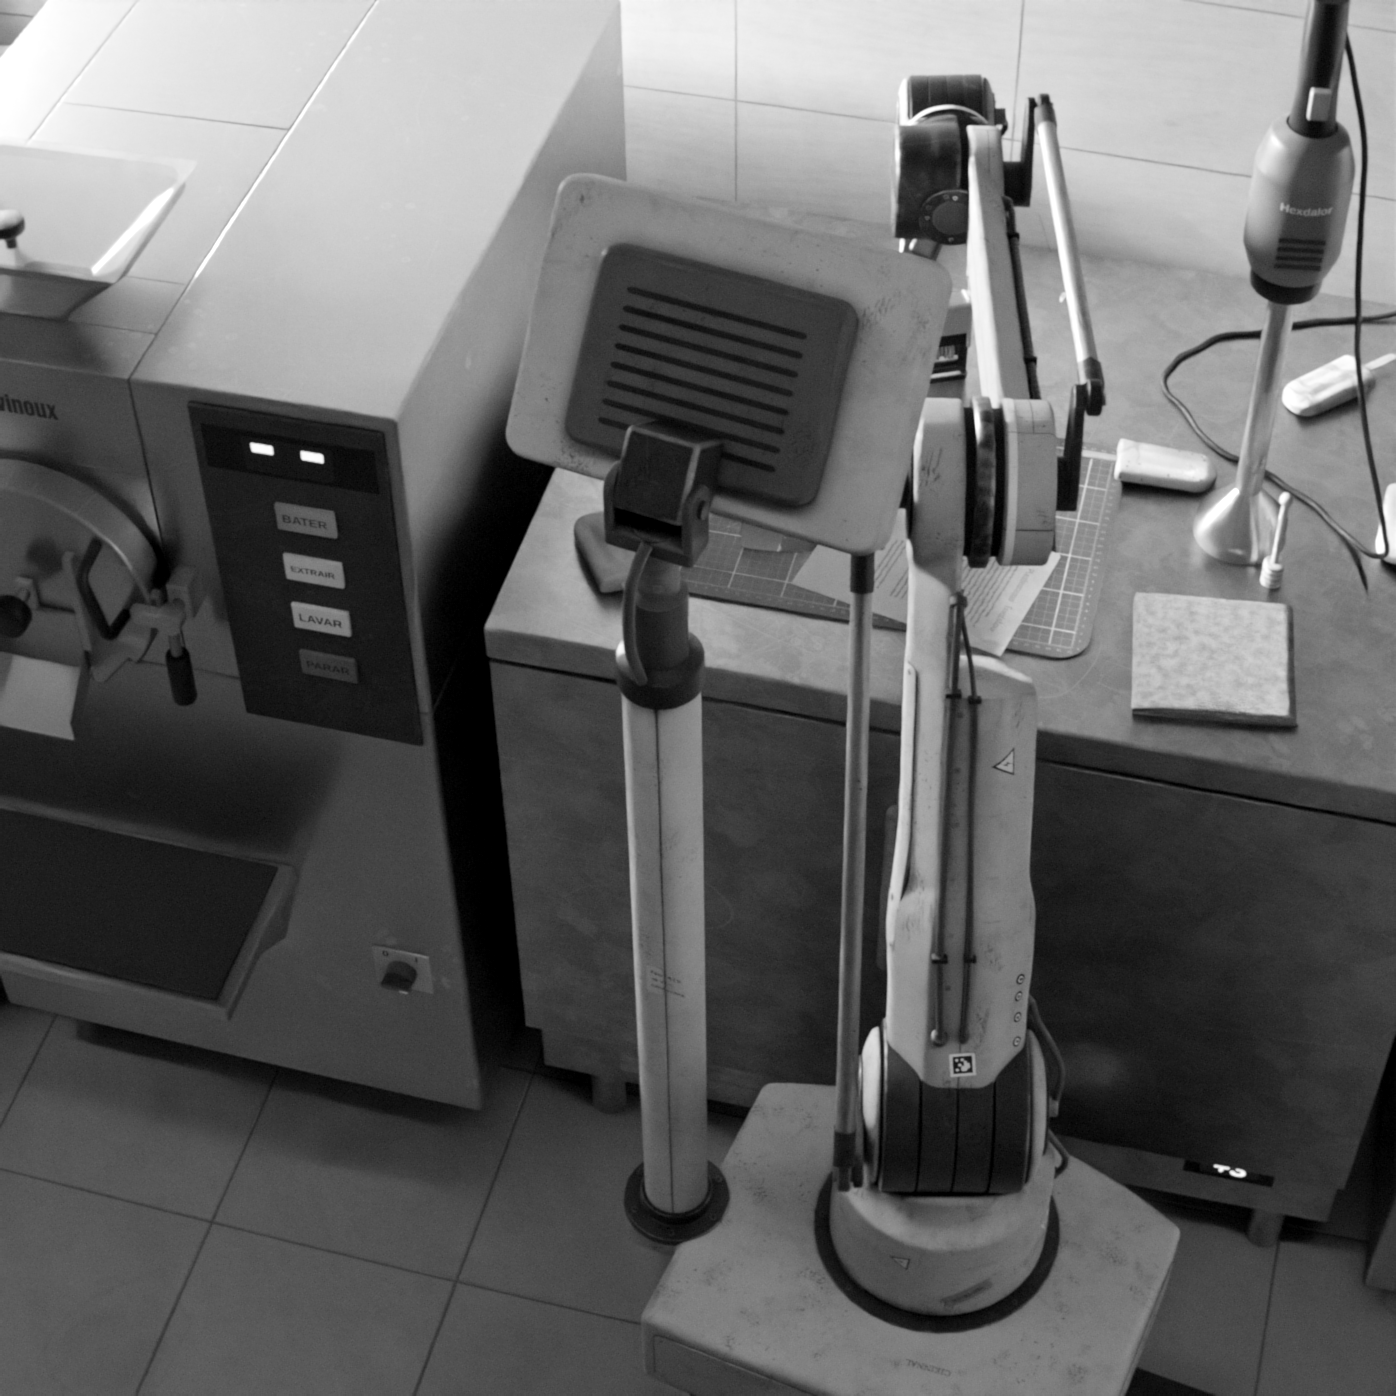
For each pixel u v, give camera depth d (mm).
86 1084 3087
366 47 2578
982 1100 1930
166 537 2357
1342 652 2334
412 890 2649
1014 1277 2055
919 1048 1931
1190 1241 2916
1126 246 2748
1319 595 2386
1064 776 2311
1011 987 1917
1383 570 2408
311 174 2425
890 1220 2005
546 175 2484
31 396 2268
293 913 2736
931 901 1890
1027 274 2724
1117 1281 2085
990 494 1768
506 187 2404
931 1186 1963
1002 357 1889
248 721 2520
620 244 1598
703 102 2758
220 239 2358
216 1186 2986
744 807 2457
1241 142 2616
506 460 2534
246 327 2266
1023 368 1910
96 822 2713
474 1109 3059
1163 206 2699
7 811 2723
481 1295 2884
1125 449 2490
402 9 2627
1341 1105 2550
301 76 2544
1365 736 2263
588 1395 2795
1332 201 2112
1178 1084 2593
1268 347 2265
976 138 2149
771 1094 2220
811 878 2507
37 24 2629
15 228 2197
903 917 1910
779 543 2437
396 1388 2803
